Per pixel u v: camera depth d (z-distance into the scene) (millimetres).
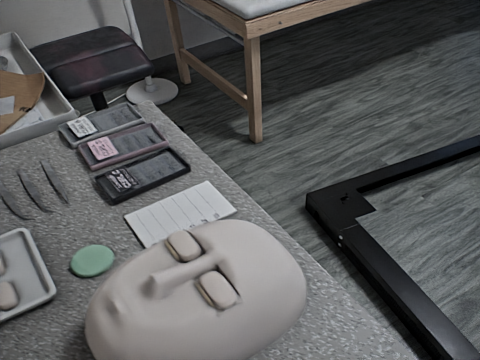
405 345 1179
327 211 1407
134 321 375
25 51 993
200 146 1818
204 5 1497
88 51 1356
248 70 1539
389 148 1754
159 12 2020
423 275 1332
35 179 642
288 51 2354
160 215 573
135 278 406
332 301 479
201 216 568
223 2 1383
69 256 539
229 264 403
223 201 585
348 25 2536
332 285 493
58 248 549
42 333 467
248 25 1342
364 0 1529
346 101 1999
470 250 1388
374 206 1538
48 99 871
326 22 2576
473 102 1949
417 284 1311
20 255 539
